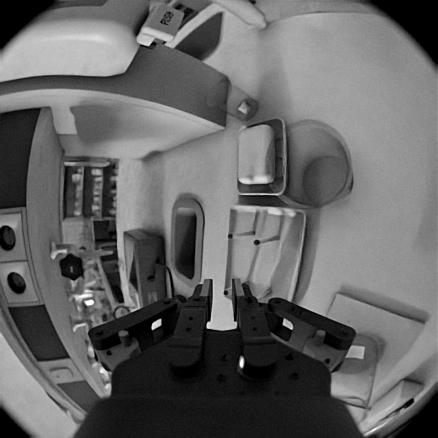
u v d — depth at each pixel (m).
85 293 3.167
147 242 0.453
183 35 0.401
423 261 0.084
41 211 0.183
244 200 0.278
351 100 0.127
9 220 0.121
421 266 0.086
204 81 0.238
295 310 0.084
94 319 0.522
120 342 0.064
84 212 2.510
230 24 0.231
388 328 0.106
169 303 0.099
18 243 0.135
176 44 0.437
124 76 0.153
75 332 0.294
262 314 0.076
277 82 0.200
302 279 0.210
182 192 0.412
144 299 0.461
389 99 0.084
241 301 0.101
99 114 0.202
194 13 0.831
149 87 0.183
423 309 0.072
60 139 0.262
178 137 0.356
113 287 2.598
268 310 0.096
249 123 0.253
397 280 0.111
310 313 0.078
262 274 0.255
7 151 0.098
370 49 0.062
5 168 0.103
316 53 0.133
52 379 0.145
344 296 0.161
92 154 0.451
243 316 0.076
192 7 0.721
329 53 0.118
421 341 0.058
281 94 0.201
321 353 0.053
